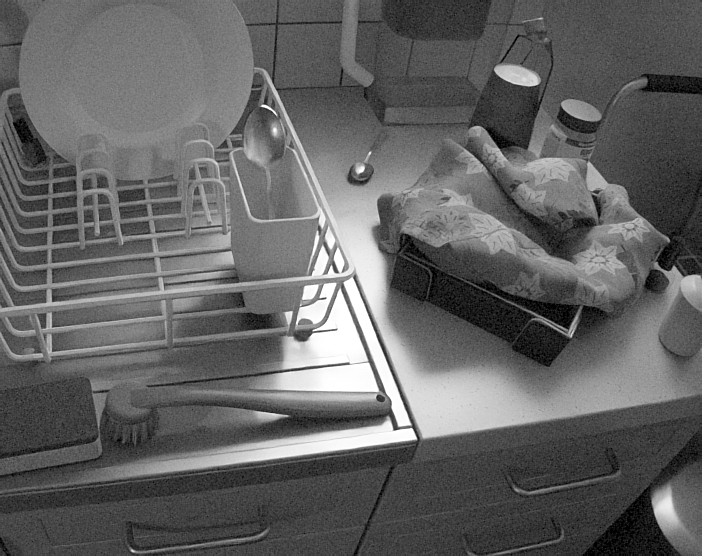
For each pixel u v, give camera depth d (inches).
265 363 24.93
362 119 35.20
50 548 26.38
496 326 24.98
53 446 21.36
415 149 33.42
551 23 35.55
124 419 21.84
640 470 29.50
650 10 35.06
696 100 40.35
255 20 33.84
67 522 25.02
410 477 26.02
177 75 28.55
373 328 25.67
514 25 35.23
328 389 24.15
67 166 31.92
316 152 33.12
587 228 26.54
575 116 29.29
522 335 24.01
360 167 32.07
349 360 24.97
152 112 29.57
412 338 25.31
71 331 25.24
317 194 25.05
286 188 25.66
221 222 29.88
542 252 26.00
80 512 24.47
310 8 33.62
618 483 30.16
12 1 31.32
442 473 26.19
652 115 41.12
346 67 33.00
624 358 24.60
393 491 26.71
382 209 28.64
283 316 25.55
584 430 23.79
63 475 21.78
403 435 22.58
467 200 28.11
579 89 39.20
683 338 23.92
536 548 30.74
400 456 23.04
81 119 29.10
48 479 21.69
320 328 25.87
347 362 24.83
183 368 24.82
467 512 29.49
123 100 29.01
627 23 35.71
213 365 24.89
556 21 35.46
